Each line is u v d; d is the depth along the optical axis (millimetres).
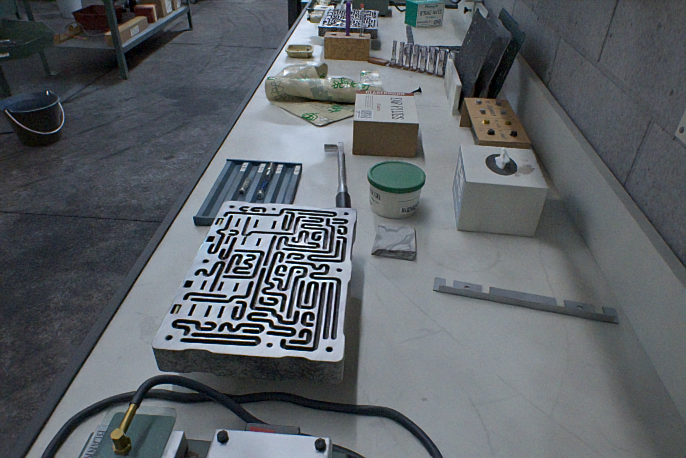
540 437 473
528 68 1096
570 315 609
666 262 537
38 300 1902
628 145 675
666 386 522
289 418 481
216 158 920
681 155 559
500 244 725
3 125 3140
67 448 450
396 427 477
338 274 551
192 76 4066
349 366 535
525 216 723
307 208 660
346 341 564
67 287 1966
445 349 559
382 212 771
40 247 2169
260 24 5569
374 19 1591
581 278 667
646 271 572
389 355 549
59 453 446
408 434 471
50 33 3062
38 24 3287
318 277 548
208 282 534
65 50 4550
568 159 818
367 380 521
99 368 523
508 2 1356
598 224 698
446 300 624
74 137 3073
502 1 1423
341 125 1060
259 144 973
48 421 471
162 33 5133
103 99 3599
